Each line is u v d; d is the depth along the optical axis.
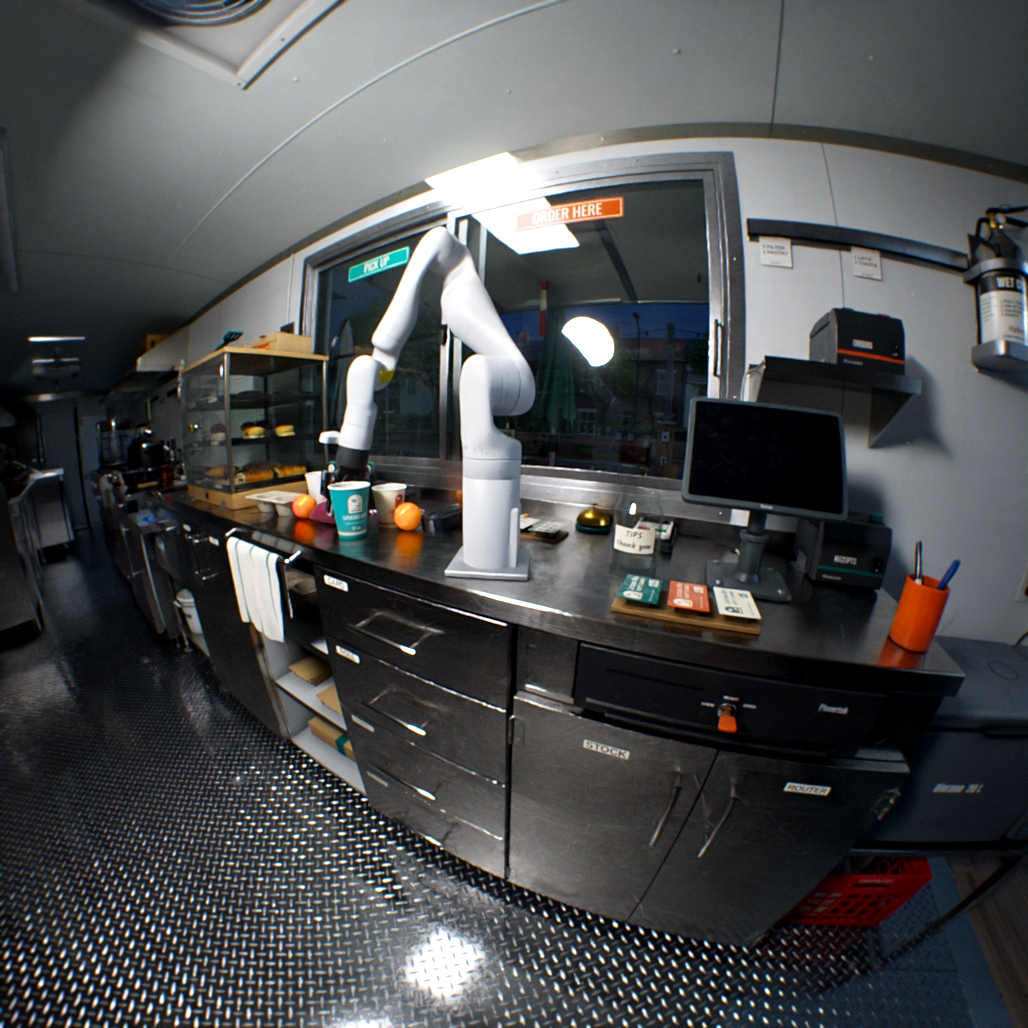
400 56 0.441
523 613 0.511
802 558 0.636
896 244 0.467
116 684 1.188
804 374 0.510
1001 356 0.357
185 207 0.794
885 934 0.382
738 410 0.542
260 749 1.116
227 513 0.938
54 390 2.522
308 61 0.399
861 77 0.282
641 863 0.526
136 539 1.382
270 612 0.770
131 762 0.841
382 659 0.676
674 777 0.462
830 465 0.465
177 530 1.144
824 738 0.356
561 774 0.551
